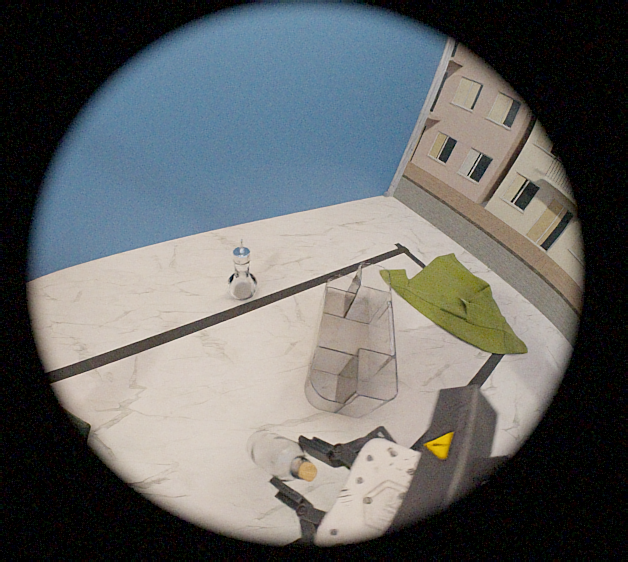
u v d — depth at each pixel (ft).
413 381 1.418
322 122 1.921
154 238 1.810
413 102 2.278
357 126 2.139
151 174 1.486
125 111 1.160
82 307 1.359
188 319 1.457
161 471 0.905
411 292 1.876
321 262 2.026
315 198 2.501
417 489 0.313
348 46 1.555
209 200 1.862
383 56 1.745
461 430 0.349
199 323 1.451
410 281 2.039
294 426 1.151
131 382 1.141
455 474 0.292
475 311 1.843
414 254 2.338
